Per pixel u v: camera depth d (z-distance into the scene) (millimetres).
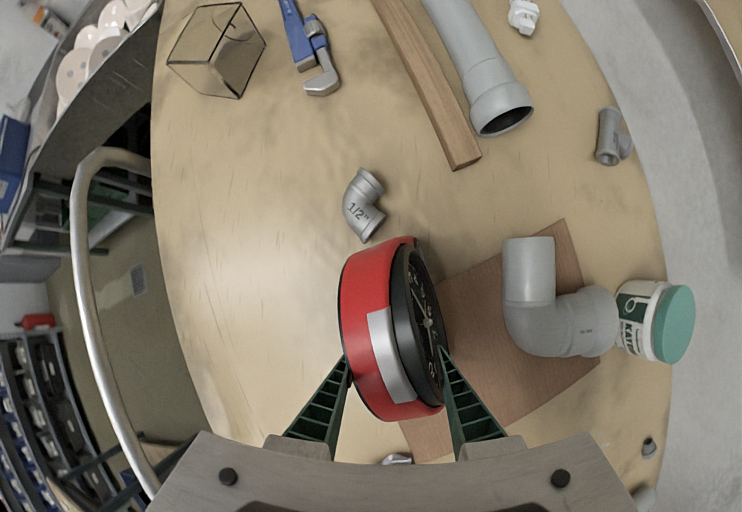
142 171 306
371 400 139
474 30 225
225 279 267
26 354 622
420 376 134
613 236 251
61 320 1117
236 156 280
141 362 1058
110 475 969
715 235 151
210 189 278
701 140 150
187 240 274
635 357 233
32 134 349
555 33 279
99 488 734
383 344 135
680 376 207
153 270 1102
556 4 284
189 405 1027
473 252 258
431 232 262
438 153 269
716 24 62
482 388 240
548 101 270
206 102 290
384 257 162
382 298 144
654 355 171
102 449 998
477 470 60
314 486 57
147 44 378
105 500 796
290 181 273
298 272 264
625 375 232
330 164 273
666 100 186
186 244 273
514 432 236
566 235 250
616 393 231
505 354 242
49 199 1031
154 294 1090
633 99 239
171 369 1049
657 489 189
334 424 101
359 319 144
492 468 59
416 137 272
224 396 254
